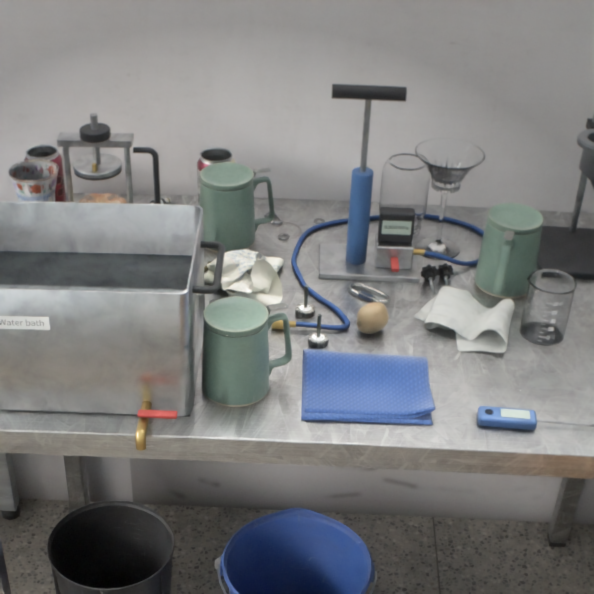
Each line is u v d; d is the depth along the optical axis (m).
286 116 1.910
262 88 1.877
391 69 1.838
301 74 1.855
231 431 1.510
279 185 2.004
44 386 1.506
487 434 1.507
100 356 1.466
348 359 1.587
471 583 2.402
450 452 1.489
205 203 1.806
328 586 2.256
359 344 1.660
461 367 1.620
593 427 1.520
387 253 1.781
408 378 1.568
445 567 2.437
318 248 1.866
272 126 1.925
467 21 1.771
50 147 1.908
